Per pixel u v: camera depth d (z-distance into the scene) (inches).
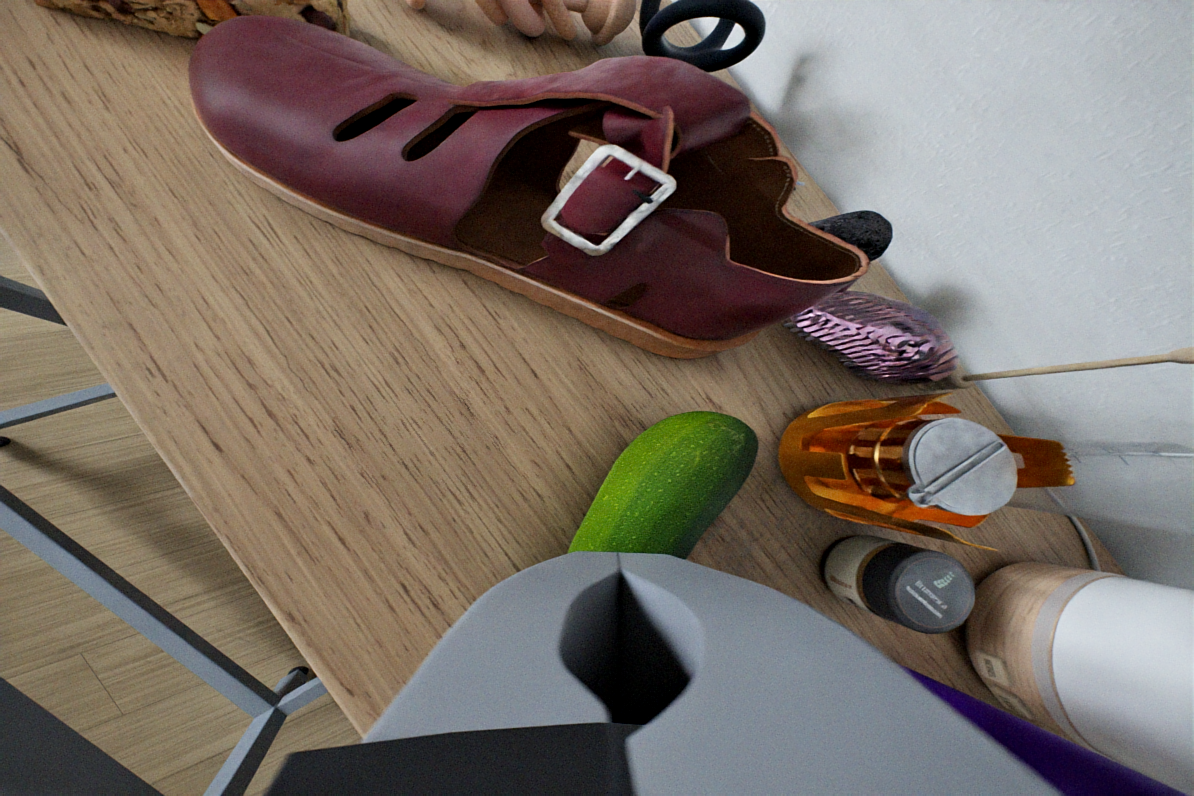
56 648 27.41
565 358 7.72
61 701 26.85
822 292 5.58
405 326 6.97
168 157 6.54
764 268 7.35
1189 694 6.10
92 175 6.15
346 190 5.91
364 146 5.44
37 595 27.79
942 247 10.73
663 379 8.26
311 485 5.95
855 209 11.82
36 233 5.75
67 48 6.51
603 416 7.64
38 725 5.20
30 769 4.82
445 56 8.74
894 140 10.23
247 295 6.36
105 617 28.50
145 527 30.37
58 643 27.50
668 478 5.66
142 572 29.68
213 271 6.30
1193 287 7.96
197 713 28.62
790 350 9.52
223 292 6.27
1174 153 7.28
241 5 6.60
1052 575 8.70
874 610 7.21
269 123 5.49
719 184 5.87
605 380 7.86
